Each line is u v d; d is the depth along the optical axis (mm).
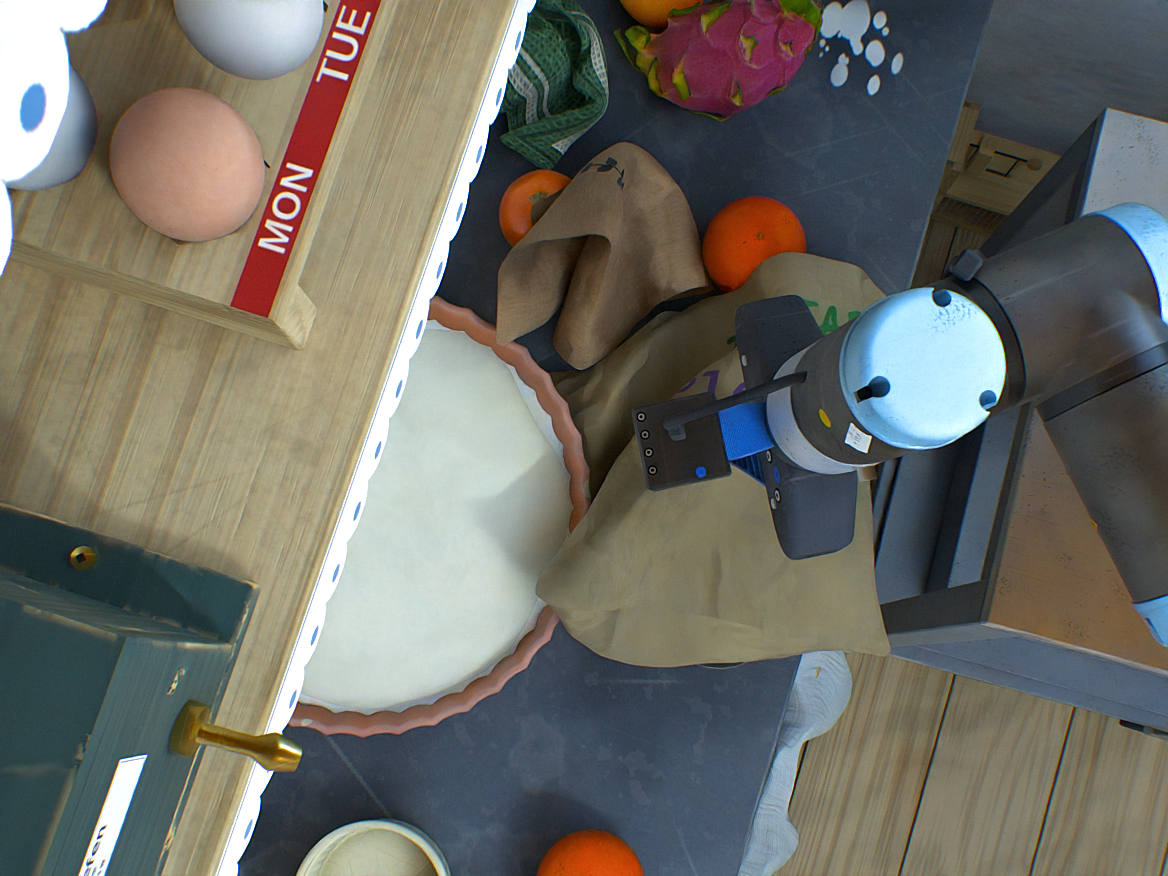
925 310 555
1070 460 600
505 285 879
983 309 577
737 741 921
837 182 974
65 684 340
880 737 1748
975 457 1484
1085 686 1539
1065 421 593
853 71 986
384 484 908
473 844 912
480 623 896
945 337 555
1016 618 967
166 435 463
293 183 428
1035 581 970
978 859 1727
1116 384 578
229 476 462
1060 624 966
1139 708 1550
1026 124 1770
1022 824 1733
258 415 464
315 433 463
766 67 908
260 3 402
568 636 931
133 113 397
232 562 458
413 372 919
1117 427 578
